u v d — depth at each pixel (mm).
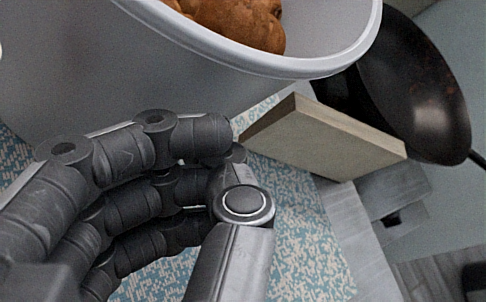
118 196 196
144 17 176
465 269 2113
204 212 232
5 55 270
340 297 501
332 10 341
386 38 871
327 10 346
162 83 233
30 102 294
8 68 279
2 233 133
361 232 571
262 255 170
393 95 879
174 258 399
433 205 1340
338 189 578
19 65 266
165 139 191
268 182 507
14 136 359
